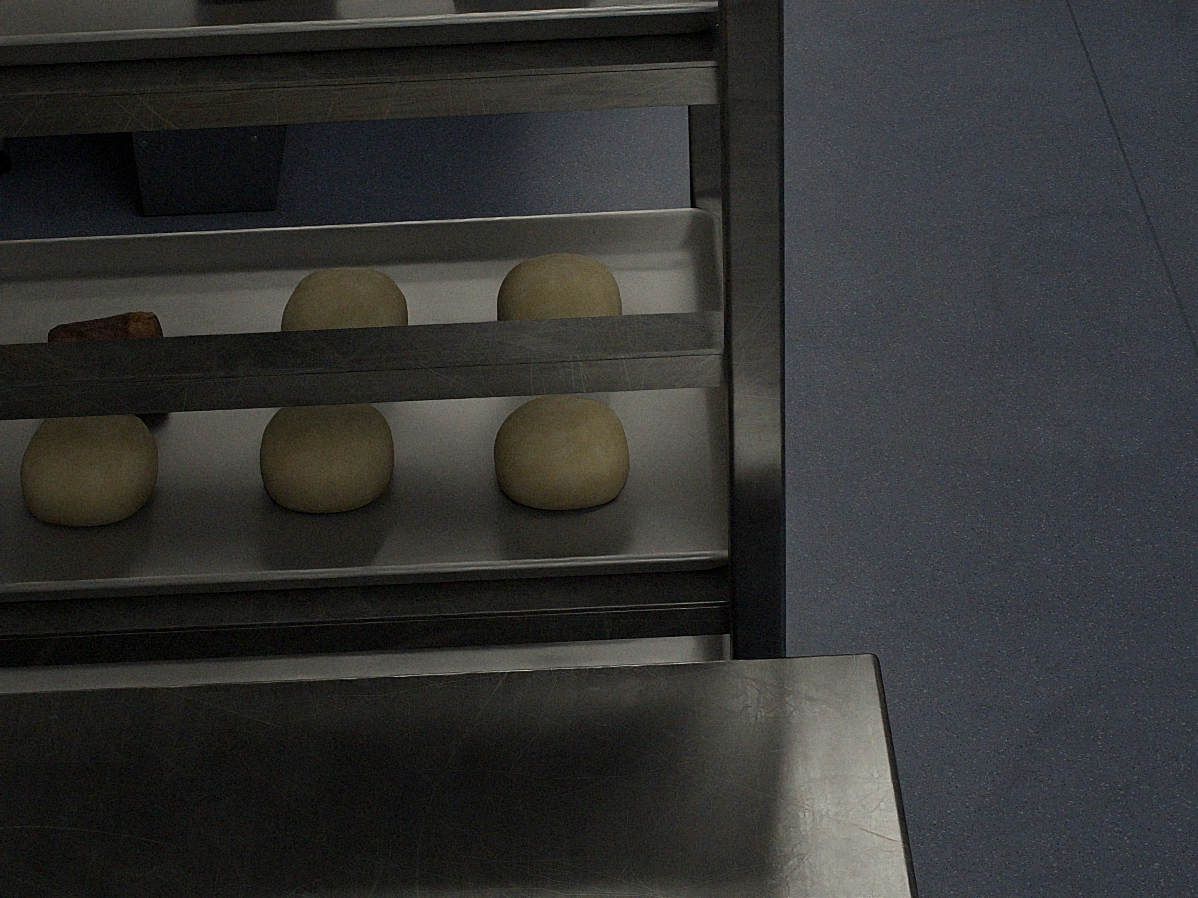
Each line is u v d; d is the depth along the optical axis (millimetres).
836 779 1115
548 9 1161
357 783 1126
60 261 1543
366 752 1142
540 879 1075
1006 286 3119
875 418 2914
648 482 1357
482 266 1534
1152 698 2522
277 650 1291
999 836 2381
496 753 1138
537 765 1130
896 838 1085
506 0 1170
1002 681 2551
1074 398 2928
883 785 1111
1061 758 2460
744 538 1227
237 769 1137
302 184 3386
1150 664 2562
